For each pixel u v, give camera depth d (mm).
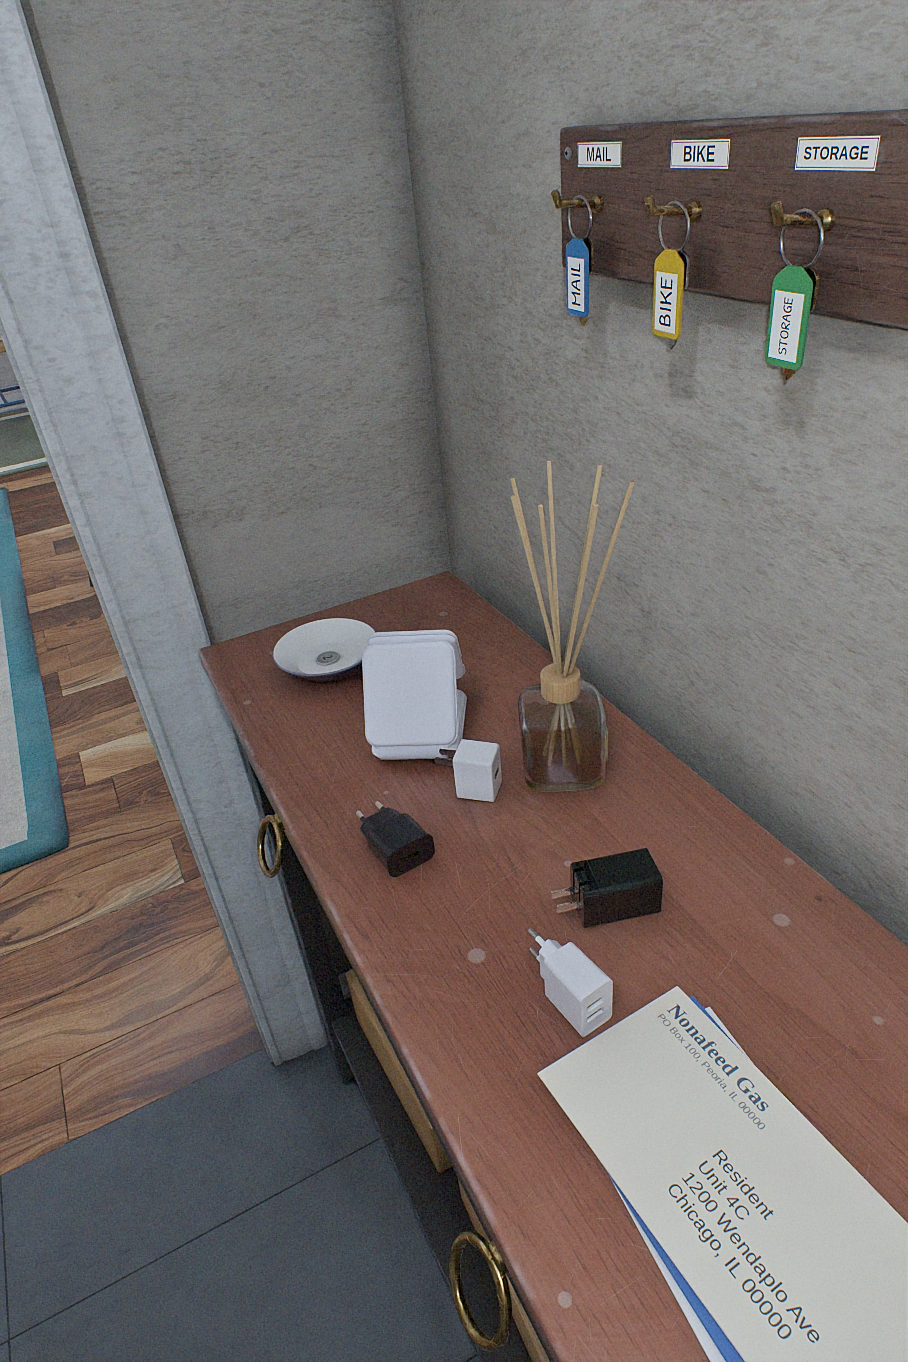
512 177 699
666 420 626
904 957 534
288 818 693
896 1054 483
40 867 1824
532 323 743
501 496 905
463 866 632
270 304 850
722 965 542
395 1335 1070
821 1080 475
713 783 725
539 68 624
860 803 575
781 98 456
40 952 1631
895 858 563
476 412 893
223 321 838
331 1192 1219
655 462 653
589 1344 385
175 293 807
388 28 784
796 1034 499
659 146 521
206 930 1639
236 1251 1167
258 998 1296
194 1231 1193
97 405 809
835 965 534
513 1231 426
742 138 465
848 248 430
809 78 438
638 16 525
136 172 749
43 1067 1427
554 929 577
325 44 768
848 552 515
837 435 495
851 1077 475
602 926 575
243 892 1180
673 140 509
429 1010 534
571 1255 415
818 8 422
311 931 1156
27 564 3160
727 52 477
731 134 470
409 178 854
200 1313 1110
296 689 849
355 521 1005
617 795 680
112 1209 1228
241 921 1206
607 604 784
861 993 517
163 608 934
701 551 639
